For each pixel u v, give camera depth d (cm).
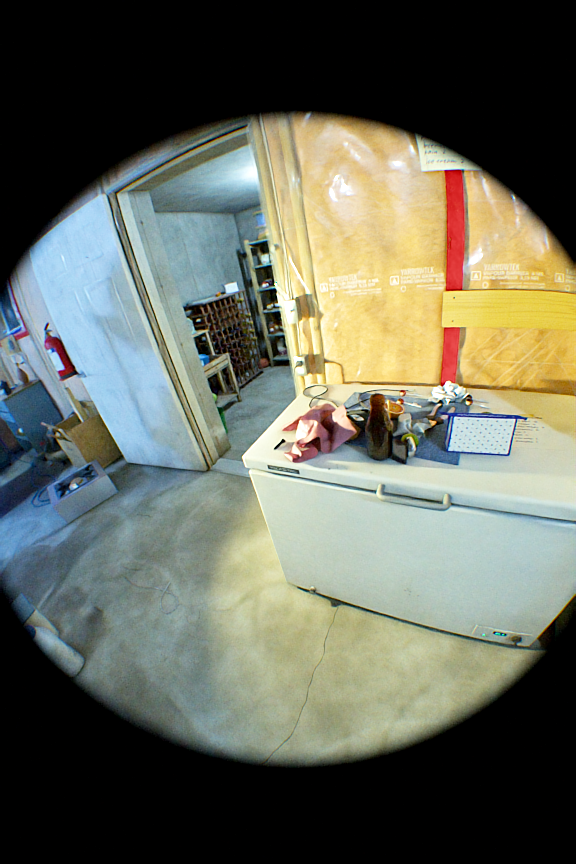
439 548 84.7
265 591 144.9
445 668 101.2
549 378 106.4
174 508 210.2
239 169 200.0
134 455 264.0
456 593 93.5
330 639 120.2
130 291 163.9
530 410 92.3
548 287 88.3
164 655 122.8
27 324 255.8
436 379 126.3
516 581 78.9
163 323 188.0
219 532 183.8
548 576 72.6
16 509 240.4
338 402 120.6
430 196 90.1
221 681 111.1
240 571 157.3
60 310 190.8
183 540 182.7
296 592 141.9
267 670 113.0
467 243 93.6
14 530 214.4
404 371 130.4
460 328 112.0
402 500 73.7
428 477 75.4
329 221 108.5
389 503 82.9
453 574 88.7
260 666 114.7
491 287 97.5
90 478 234.9
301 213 110.3
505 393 104.5
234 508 200.1
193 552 173.3
